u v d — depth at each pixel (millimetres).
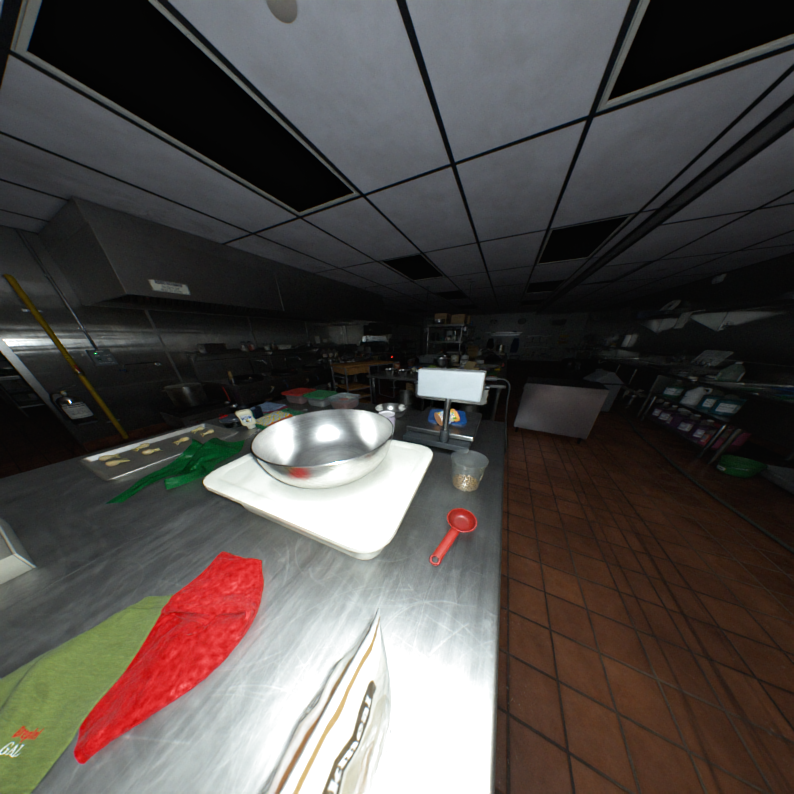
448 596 417
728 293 2962
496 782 594
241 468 601
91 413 2285
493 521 584
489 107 916
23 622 387
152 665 324
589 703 719
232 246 2250
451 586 434
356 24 668
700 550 1221
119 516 618
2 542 539
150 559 495
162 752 263
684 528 1360
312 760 160
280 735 273
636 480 1813
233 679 319
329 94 859
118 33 686
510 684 761
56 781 246
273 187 1393
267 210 1629
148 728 279
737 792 577
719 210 1511
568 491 1696
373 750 204
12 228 1831
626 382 3515
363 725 192
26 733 273
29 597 425
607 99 891
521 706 715
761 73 809
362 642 212
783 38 717
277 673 324
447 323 4654
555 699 728
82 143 1057
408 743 267
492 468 818
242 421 1175
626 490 1698
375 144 1084
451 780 244
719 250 2244
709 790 580
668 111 943
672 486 1736
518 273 3365
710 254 2350
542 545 1263
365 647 216
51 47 717
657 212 1704
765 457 1923
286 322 4236
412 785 242
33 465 2153
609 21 669
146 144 1067
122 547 525
